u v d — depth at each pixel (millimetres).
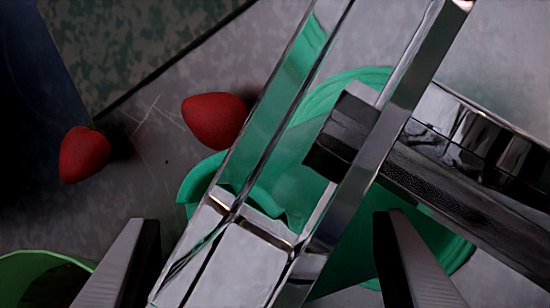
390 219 158
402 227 153
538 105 444
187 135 542
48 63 584
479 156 172
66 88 579
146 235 156
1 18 597
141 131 557
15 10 590
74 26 564
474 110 172
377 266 156
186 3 524
